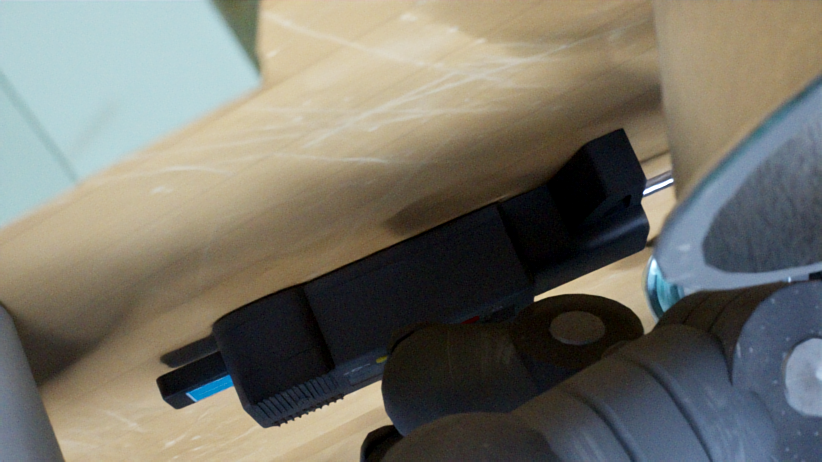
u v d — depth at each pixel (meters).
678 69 0.161
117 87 0.104
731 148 0.141
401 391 0.282
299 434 0.451
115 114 0.105
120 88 0.104
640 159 0.329
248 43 0.105
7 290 0.248
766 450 0.226
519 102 0.265
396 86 0.236
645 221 0.315
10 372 0.240
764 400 0.227
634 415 0.222
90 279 0.259
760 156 0.144
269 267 0.293
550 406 0.224
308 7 0.199
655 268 0.401
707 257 0.183
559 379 0.277
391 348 0.293
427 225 0.310
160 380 0.316
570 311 0.288
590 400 0.224
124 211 0.238
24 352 0.280
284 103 0.225
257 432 0.425
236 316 0.308
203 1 0.102
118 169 0.222
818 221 0.215
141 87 0.104
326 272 0.312
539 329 0.284
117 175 0.224
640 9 0.248
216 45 0.103
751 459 0.225
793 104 0.133
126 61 0.103
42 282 0.251
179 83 0.104
